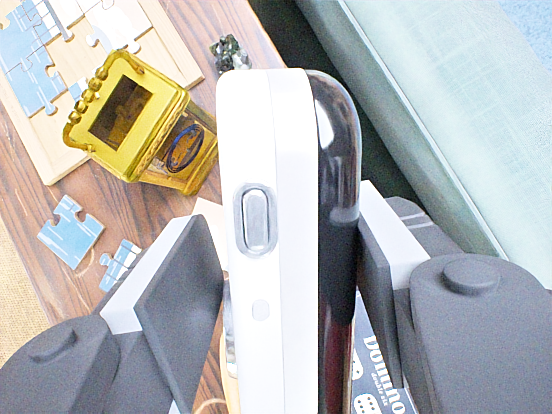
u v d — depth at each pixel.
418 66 0.370
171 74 0.426
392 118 0.422
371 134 0.717
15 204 0.461
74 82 0.449
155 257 0.061
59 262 0.446
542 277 0.347
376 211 0.059
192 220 0.075
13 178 0.464
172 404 0.054
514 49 0.373
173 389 0.053
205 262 0.076
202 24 0.426
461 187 0.369
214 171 0.415
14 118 0.455
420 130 0.382
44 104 0.448
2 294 1.433
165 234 0.071
